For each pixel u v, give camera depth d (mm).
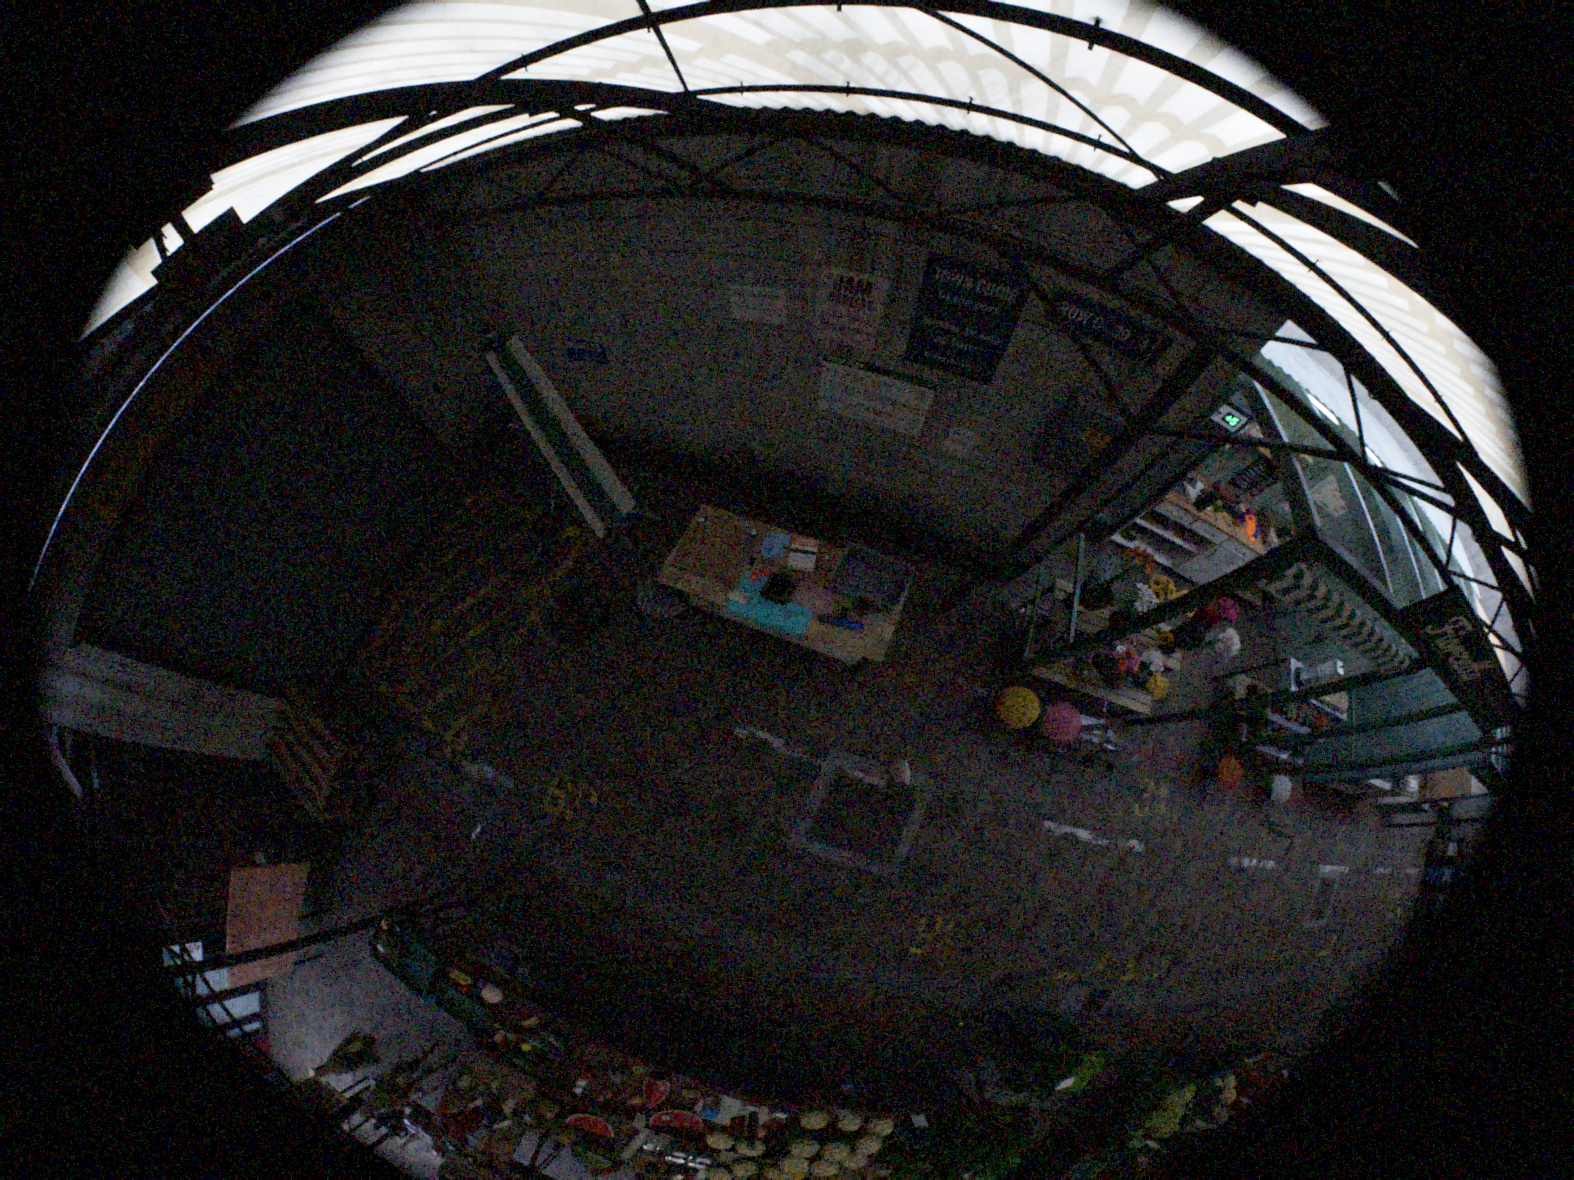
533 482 3654
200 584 1343
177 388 754
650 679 2911
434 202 1276
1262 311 703
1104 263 933
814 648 2764
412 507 3138
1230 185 176
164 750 966
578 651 2987
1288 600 880
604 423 3203
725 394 2430
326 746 2159
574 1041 1231
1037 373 1507
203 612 1388
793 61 372
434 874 2196
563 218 1410
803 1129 941
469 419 3298
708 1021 1823
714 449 3045
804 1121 982
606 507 1814
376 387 2282
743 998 1962
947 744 2720
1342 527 1994
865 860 2403
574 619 3090
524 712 2784
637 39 243
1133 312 1038
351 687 2781
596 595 3173
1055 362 1414
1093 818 2432
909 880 2334
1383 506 819
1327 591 753
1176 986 1623
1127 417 1133
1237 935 1716
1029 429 1806
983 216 983
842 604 2300
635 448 3424
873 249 1276
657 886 2313
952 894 2275
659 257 1579
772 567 2390
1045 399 1608
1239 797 2338
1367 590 608
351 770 2330
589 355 2420
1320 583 763
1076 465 1701
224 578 1531
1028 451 1935
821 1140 920
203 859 1179
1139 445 1550
